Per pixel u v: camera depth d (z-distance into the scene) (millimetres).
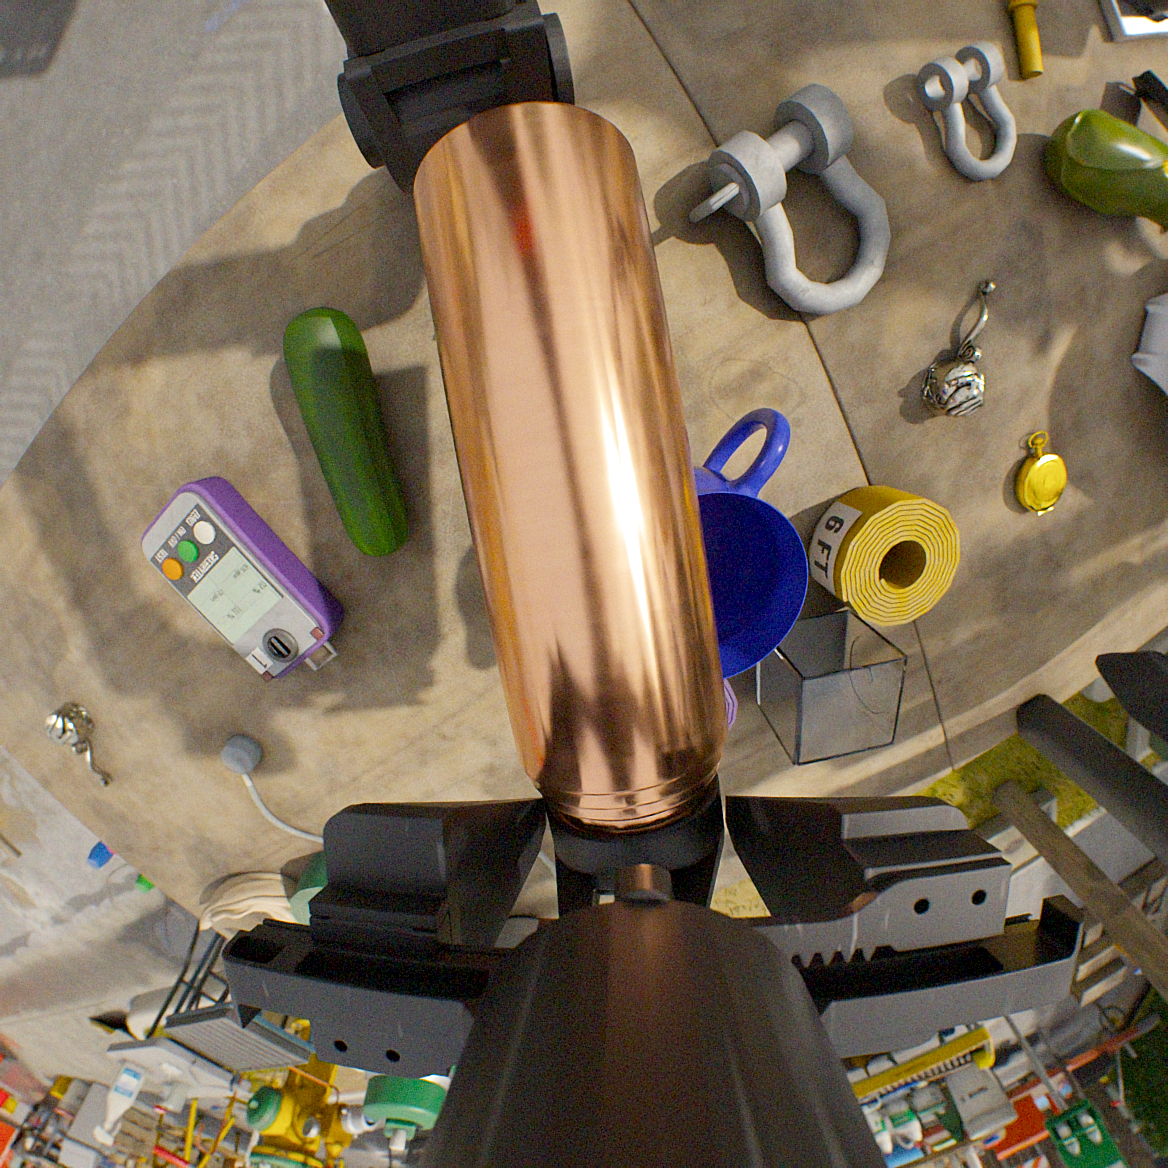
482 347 116
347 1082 2260
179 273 249
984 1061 1891
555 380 113
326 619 317
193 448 292
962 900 73
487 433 121
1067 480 332
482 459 124
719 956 57
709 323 283
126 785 405
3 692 358
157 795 410
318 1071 1588
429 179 115
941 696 407
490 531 128
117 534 310
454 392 128
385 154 137
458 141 107
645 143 241
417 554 331
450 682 372
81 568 318
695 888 137
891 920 74
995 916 73
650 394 121
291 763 397
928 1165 2020
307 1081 1537
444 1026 73
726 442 275
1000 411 309
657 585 123
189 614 338
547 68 118
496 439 120
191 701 369
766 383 298
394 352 280
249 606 303
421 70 110
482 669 369
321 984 75
